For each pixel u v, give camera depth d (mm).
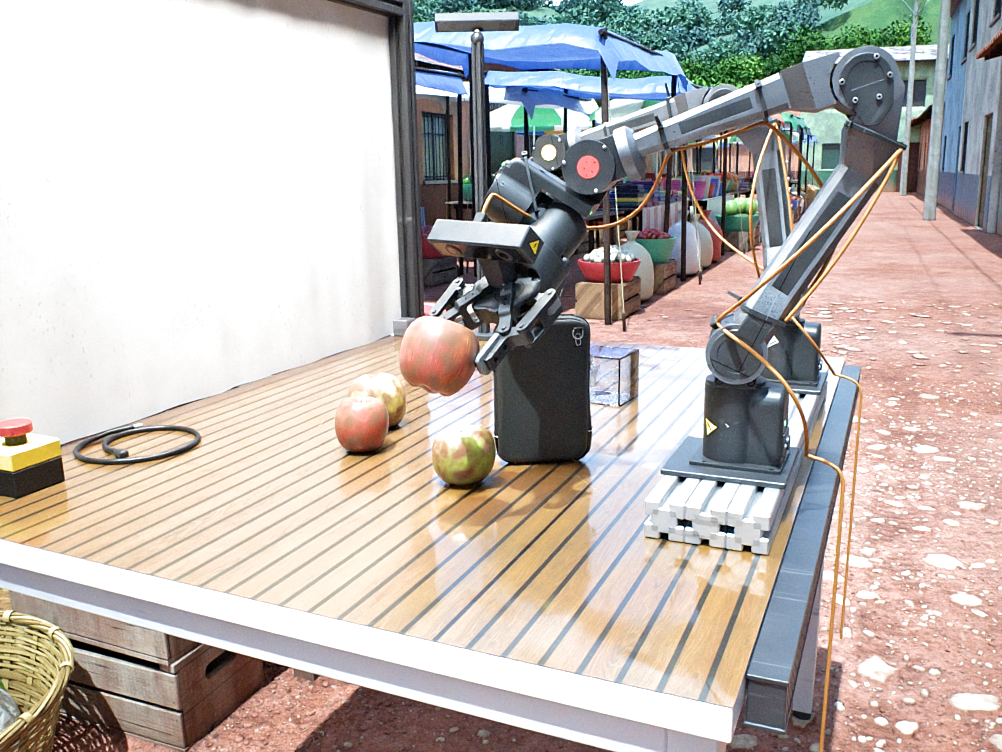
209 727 1795
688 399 1375
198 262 1404
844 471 3259
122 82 1242
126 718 1768
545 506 948
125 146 1257
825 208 845
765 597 737
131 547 860
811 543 847
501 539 865
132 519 931
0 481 1002
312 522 916
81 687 1802
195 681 1745
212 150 1418
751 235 1203
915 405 4156
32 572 890
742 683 623
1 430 1004
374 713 1854
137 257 1294
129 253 1279
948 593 2311
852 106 803
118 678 1749
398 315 1988
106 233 1235
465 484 1002
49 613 1793
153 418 1324
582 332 1043
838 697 1876
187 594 784
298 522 917
